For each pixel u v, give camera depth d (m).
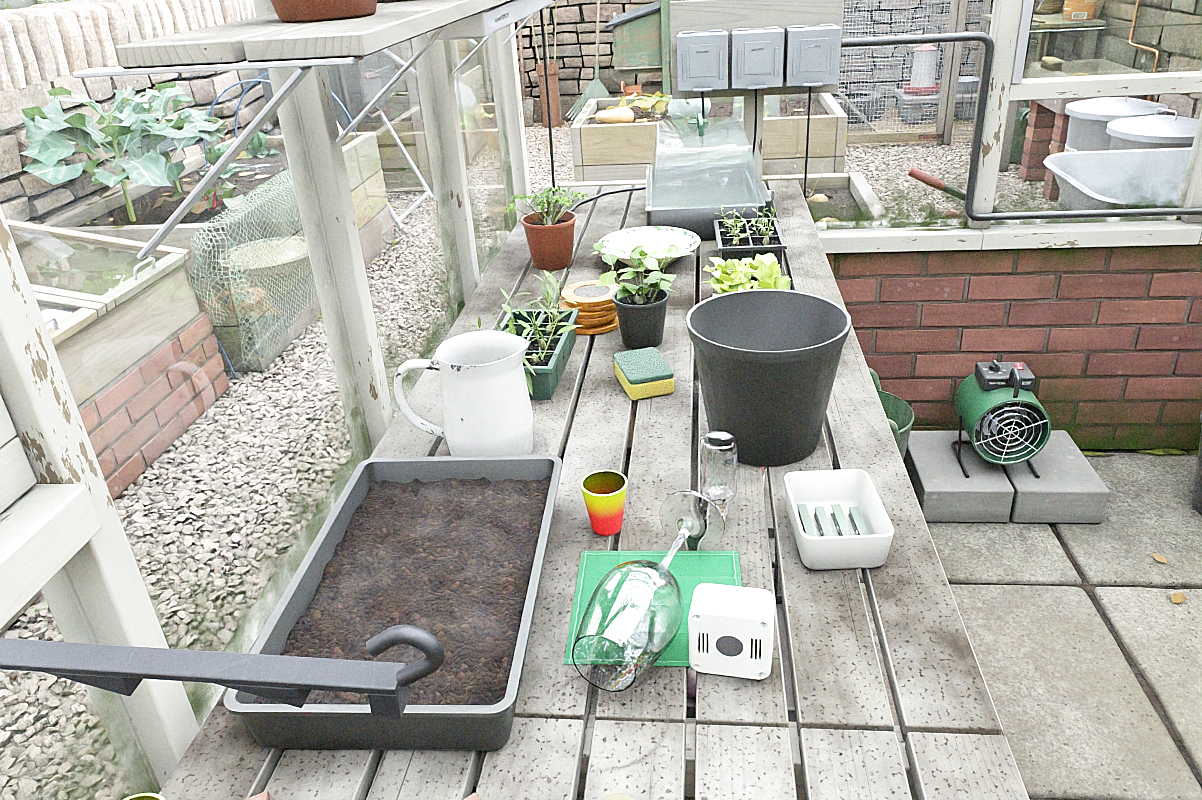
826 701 0.732
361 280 1.201
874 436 1.099
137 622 0.724
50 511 0.613
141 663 0.443
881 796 0.650
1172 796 1.528
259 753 0.718
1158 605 1.940
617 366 1.267
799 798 0.721
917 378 2.463
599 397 1.235
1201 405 2.414
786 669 1.428
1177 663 1.791
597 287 1.461
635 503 1.001
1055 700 1.726
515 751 0.705
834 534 0.923
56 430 0.635
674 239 1.750
